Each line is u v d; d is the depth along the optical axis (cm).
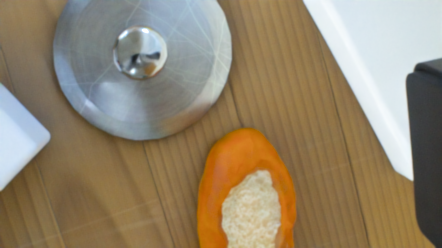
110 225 25.0
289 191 23.3
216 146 23.5
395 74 22.0
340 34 21.9
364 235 25.9
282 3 24.4
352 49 21.9
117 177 24.7
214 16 23.6
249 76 24.6
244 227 23.3
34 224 24.7
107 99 23.5
